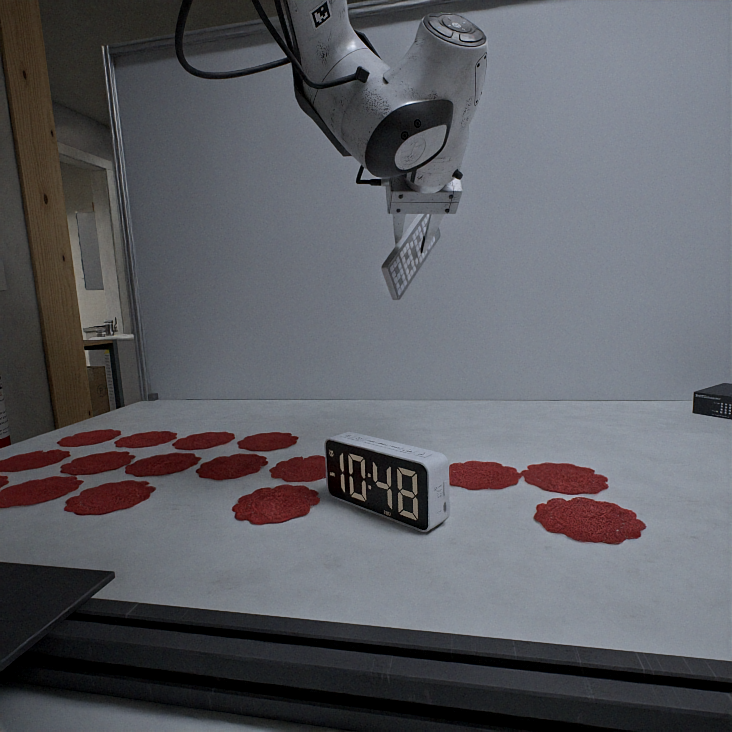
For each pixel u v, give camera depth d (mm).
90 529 539
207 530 525
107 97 1140
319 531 512
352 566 443
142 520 556
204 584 424
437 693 258
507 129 999
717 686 252
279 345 1174
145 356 1244
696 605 370
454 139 576
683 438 768
